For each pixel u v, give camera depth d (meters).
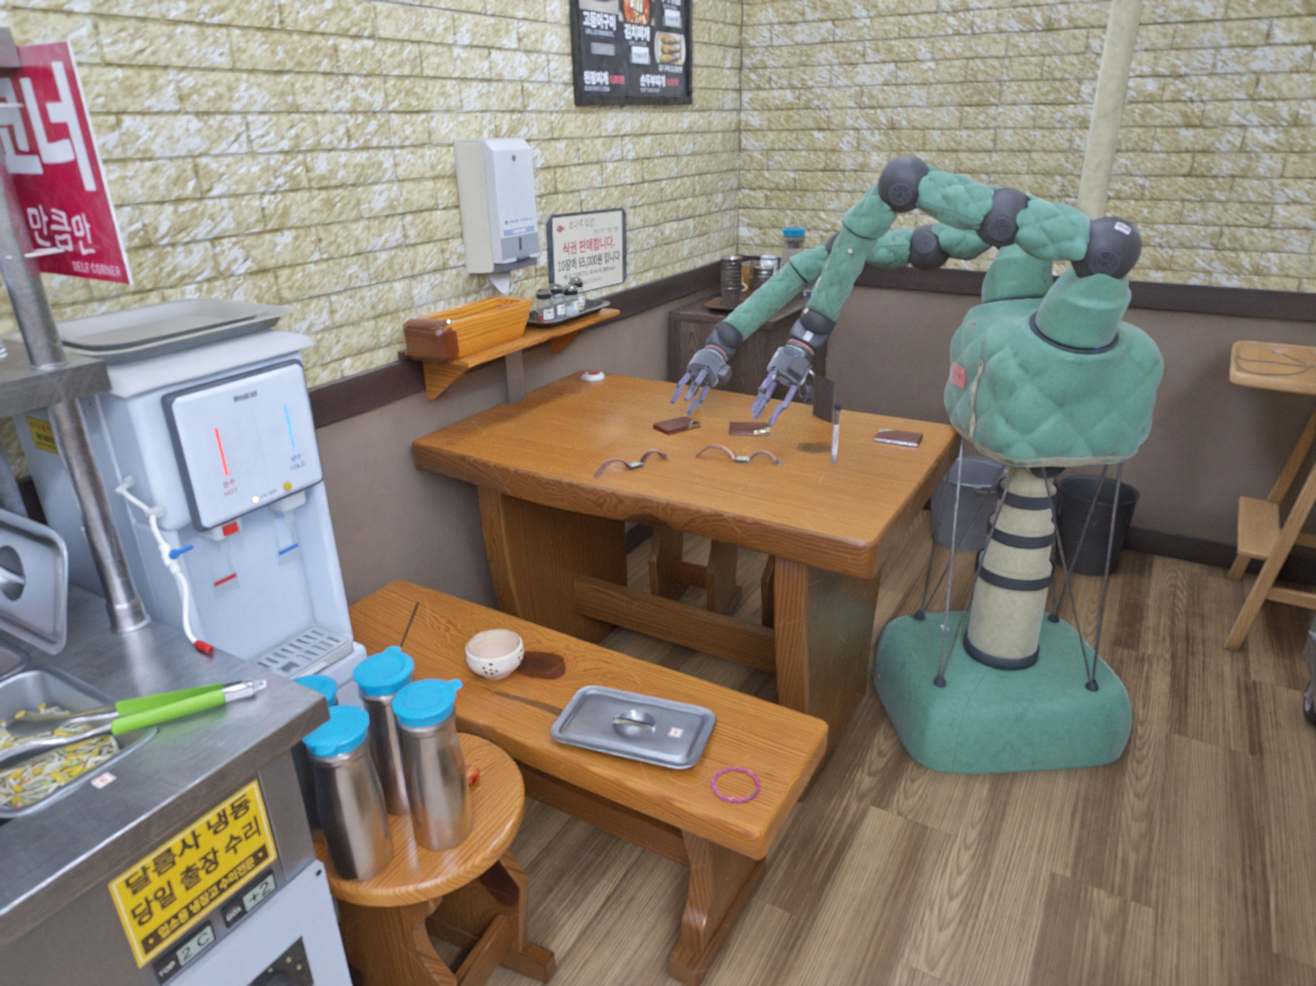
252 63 1.506
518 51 2.085
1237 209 2.492
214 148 1.477
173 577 1.176
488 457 1.861
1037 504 1.888
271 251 1.607
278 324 1.649
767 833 1.296
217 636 1.328
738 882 1.608
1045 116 2.649
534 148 2.191
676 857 1.599
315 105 1.628
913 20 2.737
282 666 1.371
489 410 2.162
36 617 1.075
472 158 1.934
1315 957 1.539
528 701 1.577
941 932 1.598
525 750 1.486
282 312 1.296
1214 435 2.728
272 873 1.010
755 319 2.117
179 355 1.153
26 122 0.916
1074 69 2.569
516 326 1.988
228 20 1.456
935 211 1.579
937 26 2.709
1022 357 1.656
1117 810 1.869
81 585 1.339
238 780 0.900
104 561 1.070
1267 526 2.471
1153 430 2.811
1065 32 2.549
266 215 1.587
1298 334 2.525
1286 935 1.581
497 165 1.921
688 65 2.724
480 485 1.898
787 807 1.366
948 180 1.558
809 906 1.655
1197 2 2.373
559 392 2.295
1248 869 1.719
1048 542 1.927
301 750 1.184
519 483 1.809
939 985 1.501
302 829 1.043
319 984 1.104
